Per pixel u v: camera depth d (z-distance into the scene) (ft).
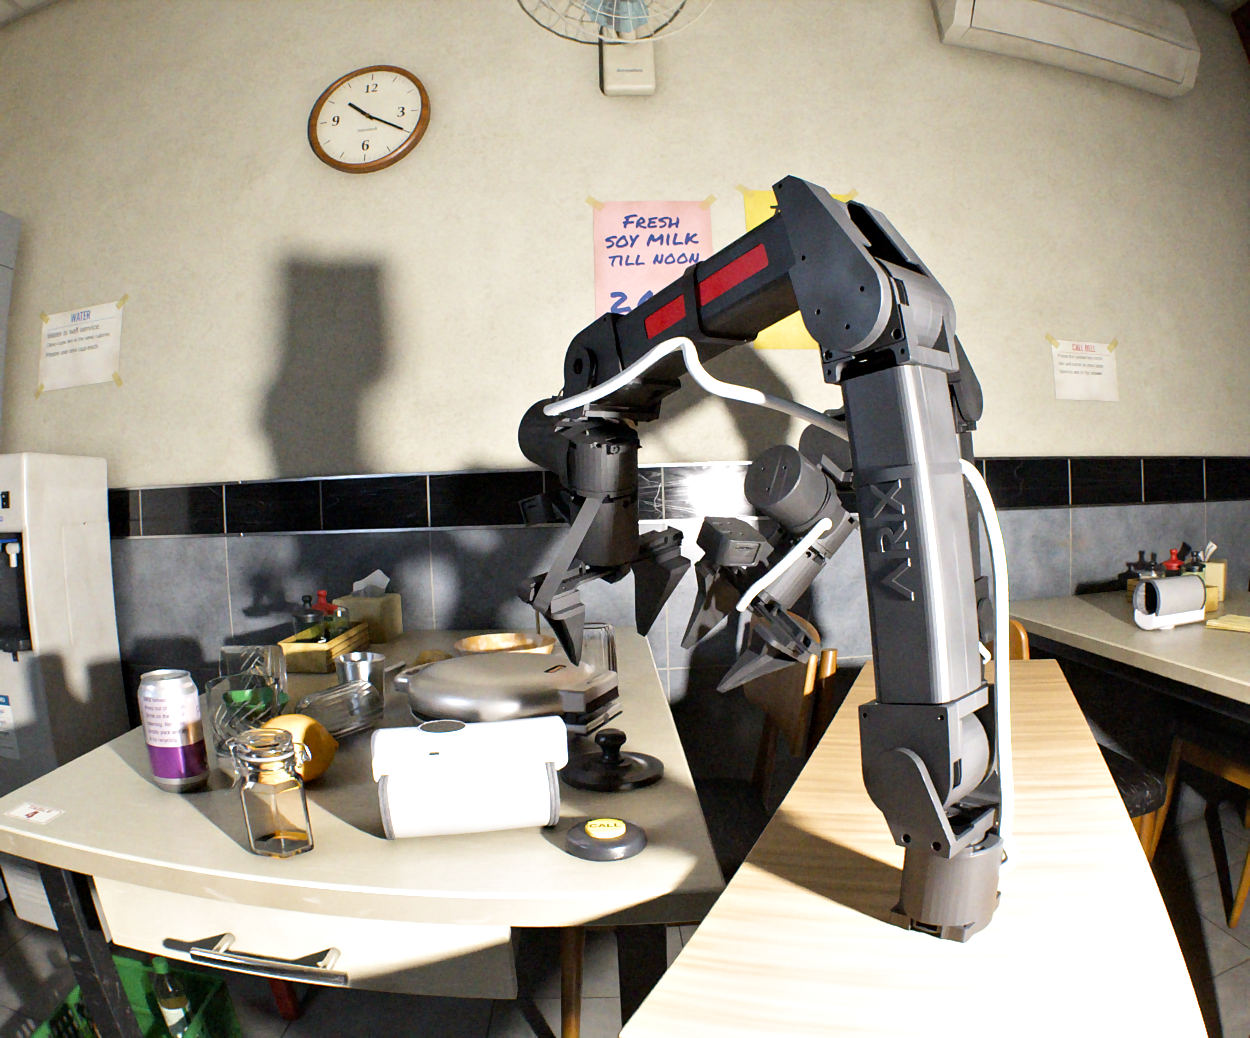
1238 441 5.861
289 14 5.481
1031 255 5.746
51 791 1.999
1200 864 5.012
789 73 5.647
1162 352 5.810
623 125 5.613
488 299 5.608
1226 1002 3.121
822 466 2.343
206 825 1.959
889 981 1.160
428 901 1.695
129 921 1.708
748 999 1.160
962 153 5.710
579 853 1.904
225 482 5.528
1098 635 4.147
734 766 5.713
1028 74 5.719
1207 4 5.789
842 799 2.072
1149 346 5.803
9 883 4.249
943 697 1.311
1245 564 5.862
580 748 2.857
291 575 5.571
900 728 1.351
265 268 5.538
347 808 2.207
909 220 5.704
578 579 2.184
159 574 5.529
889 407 1.374
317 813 2.147
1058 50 5.394
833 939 1.337
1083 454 5.794
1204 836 5.482
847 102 5.668
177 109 5.464
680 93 5.622
